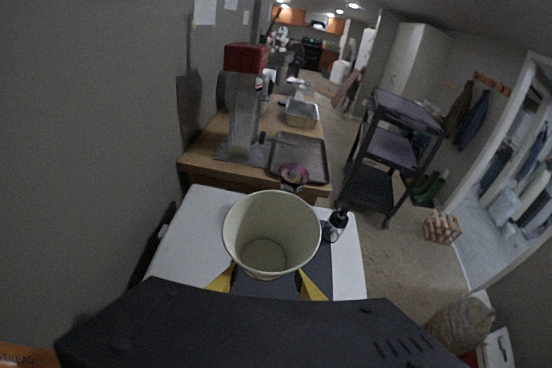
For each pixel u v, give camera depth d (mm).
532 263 672
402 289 1306
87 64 262
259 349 55
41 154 205
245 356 50
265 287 478
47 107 200
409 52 2234
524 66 818
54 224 241
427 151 2463
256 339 60
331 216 568
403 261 1515
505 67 1064
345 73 5585
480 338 562
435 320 891
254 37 576
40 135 197
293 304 90
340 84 5794
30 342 115
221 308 78
